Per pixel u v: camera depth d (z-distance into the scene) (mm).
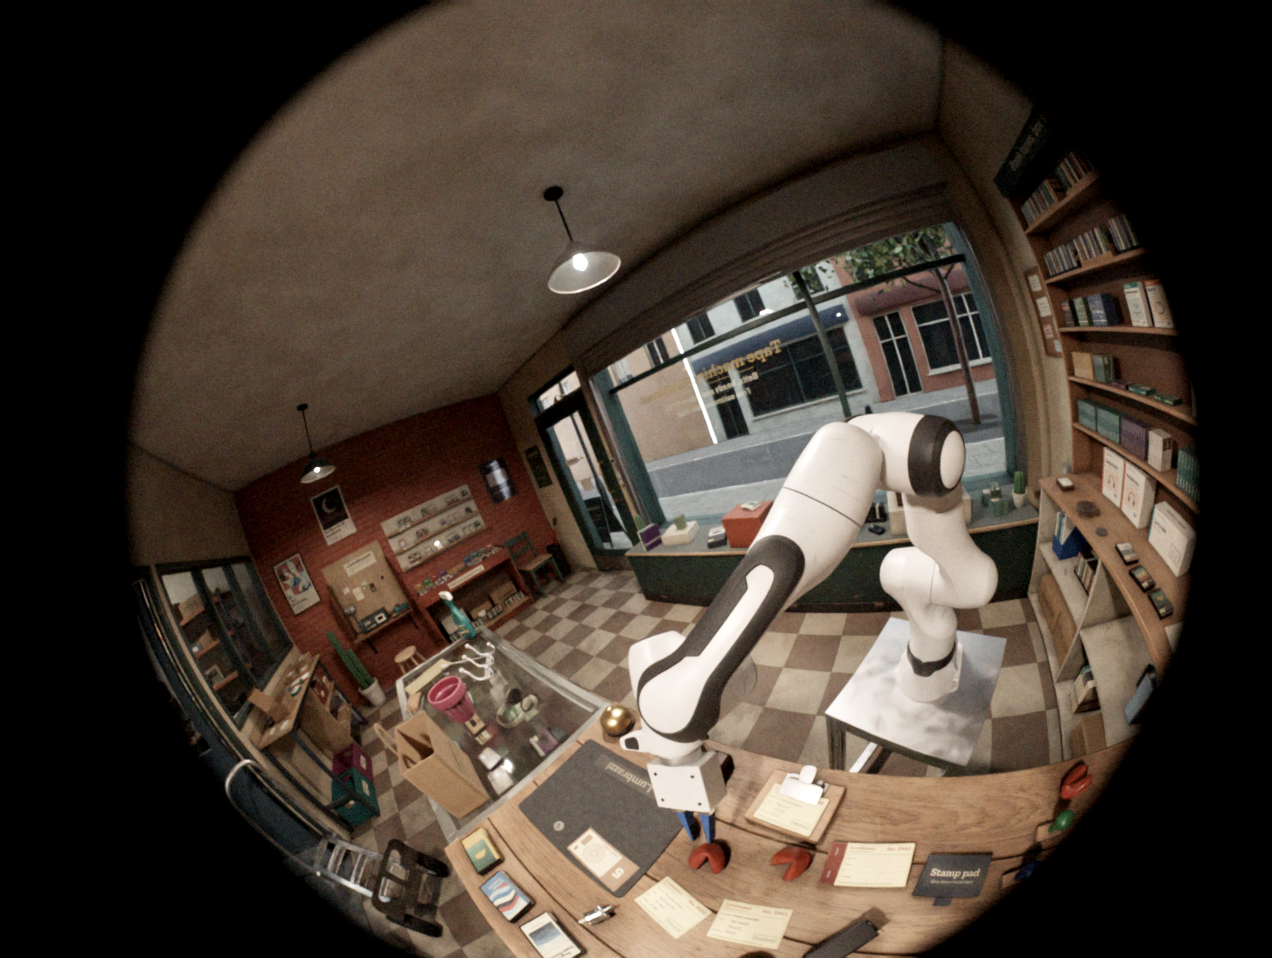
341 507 2499
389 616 2623
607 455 3345
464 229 1076
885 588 531
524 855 296
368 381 1903
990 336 1150
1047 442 1021
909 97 427
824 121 796
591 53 359
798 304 1850
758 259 1706
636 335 2479
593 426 3291
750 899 176
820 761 970
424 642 2973
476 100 405
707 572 2442
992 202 632
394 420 3071
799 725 1215
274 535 1771
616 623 2816
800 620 1978
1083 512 502
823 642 1690
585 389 3176
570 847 321
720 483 6345
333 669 1980
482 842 307
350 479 2626
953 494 355
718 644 282
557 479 4088
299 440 1822
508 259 1522
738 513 2208
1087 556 508
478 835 324
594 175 1080
